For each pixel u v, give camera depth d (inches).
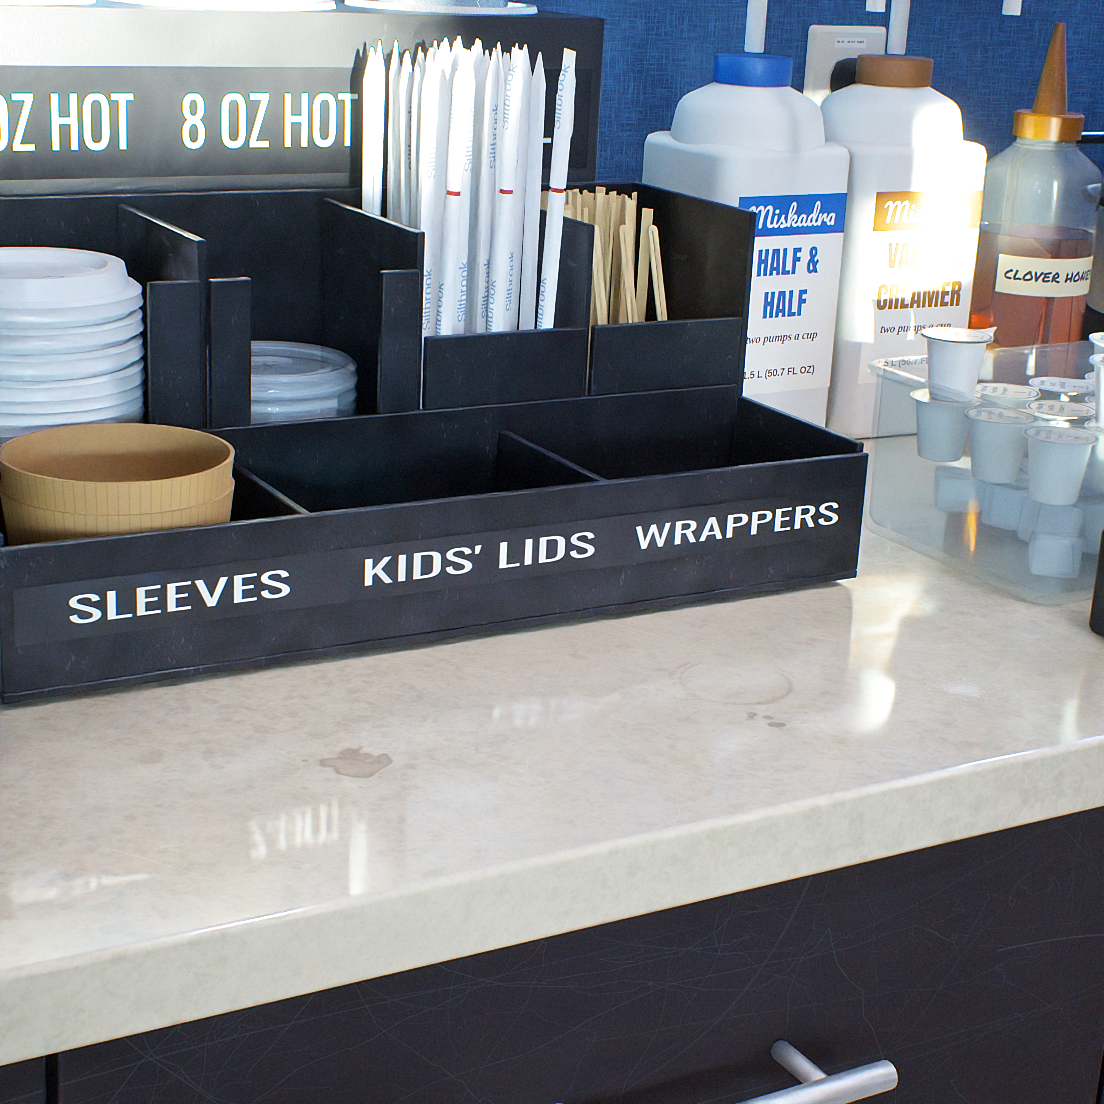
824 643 32.99
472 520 31.58
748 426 38.12
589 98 40.51
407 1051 26.09
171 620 29.46
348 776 27.07
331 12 37.43
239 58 36.66
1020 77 60.84
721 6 54.85
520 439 35.34
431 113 34.63
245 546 29.73
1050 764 29.21
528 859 25.00
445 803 26.41
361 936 23.97
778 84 43.11
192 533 29.24
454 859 24.87
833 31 56.69
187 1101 24.61
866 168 44.15
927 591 35.84
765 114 42.45
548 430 36.44
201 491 29.64
